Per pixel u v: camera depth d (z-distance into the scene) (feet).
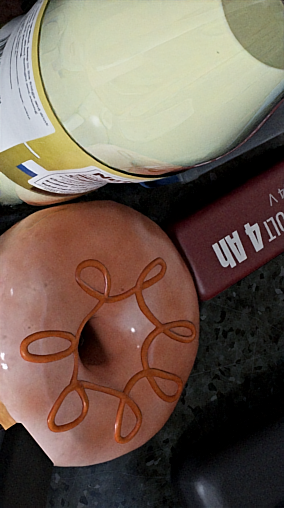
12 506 0.319
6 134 1.153
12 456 0.340
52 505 1.426
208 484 1.410
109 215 1.317
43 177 1.182
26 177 1.196
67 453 1.291
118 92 0.935
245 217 1.480
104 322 1.366
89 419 1.301
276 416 1.477
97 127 0.977
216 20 0.846
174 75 0.893
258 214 1.490
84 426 1.298
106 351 1.375
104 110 0.955
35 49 1.018
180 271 1.395
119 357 1.358
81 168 1.072
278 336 1.598
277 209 1.504
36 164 1.154
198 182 1.555
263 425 1.465
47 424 1.264
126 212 1.339
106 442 1.325
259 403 1.576
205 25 0.854
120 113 0.947
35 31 1.024
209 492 1.410
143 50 0.900
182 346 1.395
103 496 1.459
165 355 1.371
